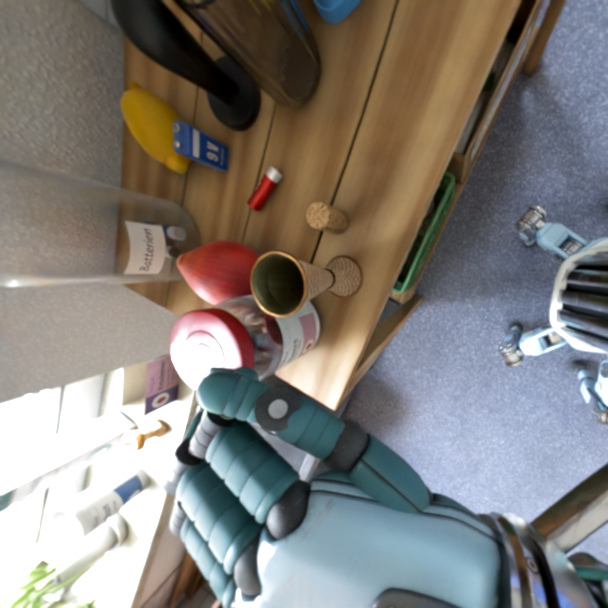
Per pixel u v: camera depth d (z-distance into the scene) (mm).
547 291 934
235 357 185
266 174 265
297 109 258
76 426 683
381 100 236
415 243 925
